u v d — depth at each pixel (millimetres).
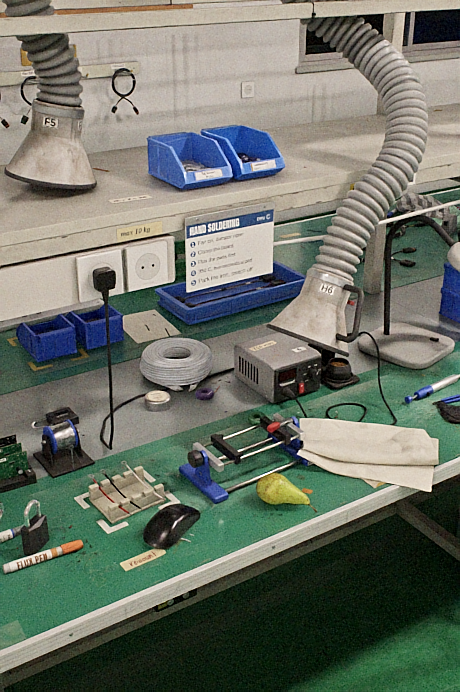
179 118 4571
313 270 1629
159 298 2432
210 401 1904
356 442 1728
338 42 1733
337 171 1724
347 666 2242
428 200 3221
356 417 1841
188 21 1411
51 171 1519
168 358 2046
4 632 1276
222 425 1810
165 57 4392
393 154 1634
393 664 2249
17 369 2038
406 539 2710
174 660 2260
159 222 1518
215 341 2181
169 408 1876
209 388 1933
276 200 1644
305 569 2582
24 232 1386
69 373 2020
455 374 2020
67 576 1386
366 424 1789
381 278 2463
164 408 1863
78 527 1500
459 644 2312
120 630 2148
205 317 2280
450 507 2861
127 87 4341
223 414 1853
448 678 2207
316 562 2611
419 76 5385
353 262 1633
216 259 1610
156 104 4465
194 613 2415
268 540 1469
